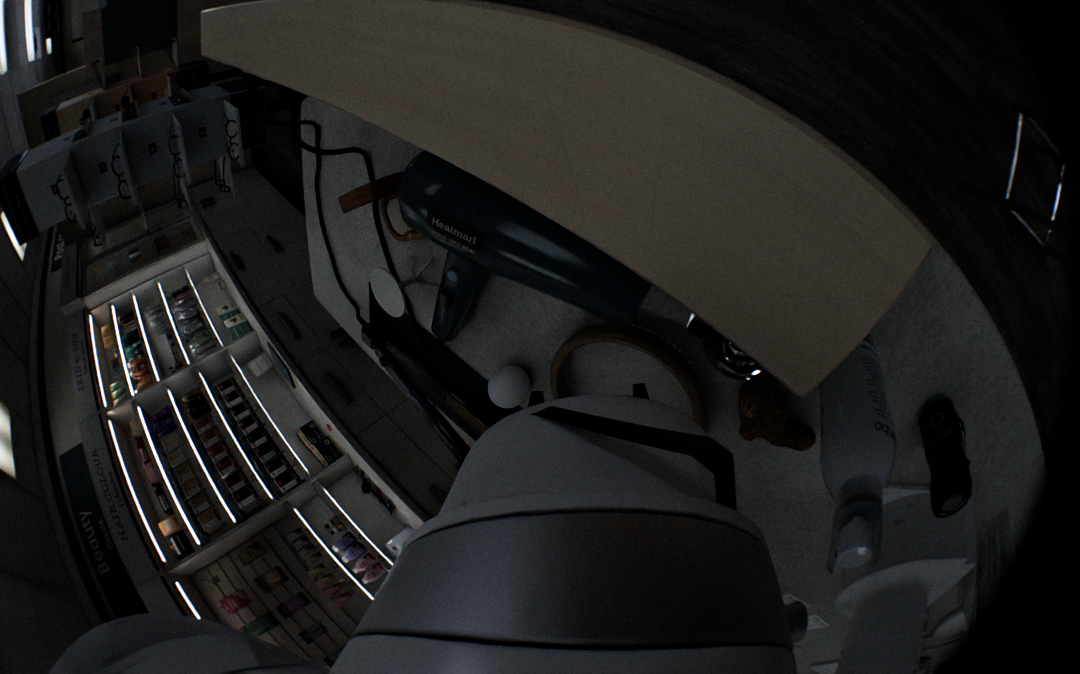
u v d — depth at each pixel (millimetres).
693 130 73
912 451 100
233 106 778
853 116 475
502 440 85
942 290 78
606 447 68
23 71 1753
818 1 390
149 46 1327
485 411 472
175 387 1720
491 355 416
